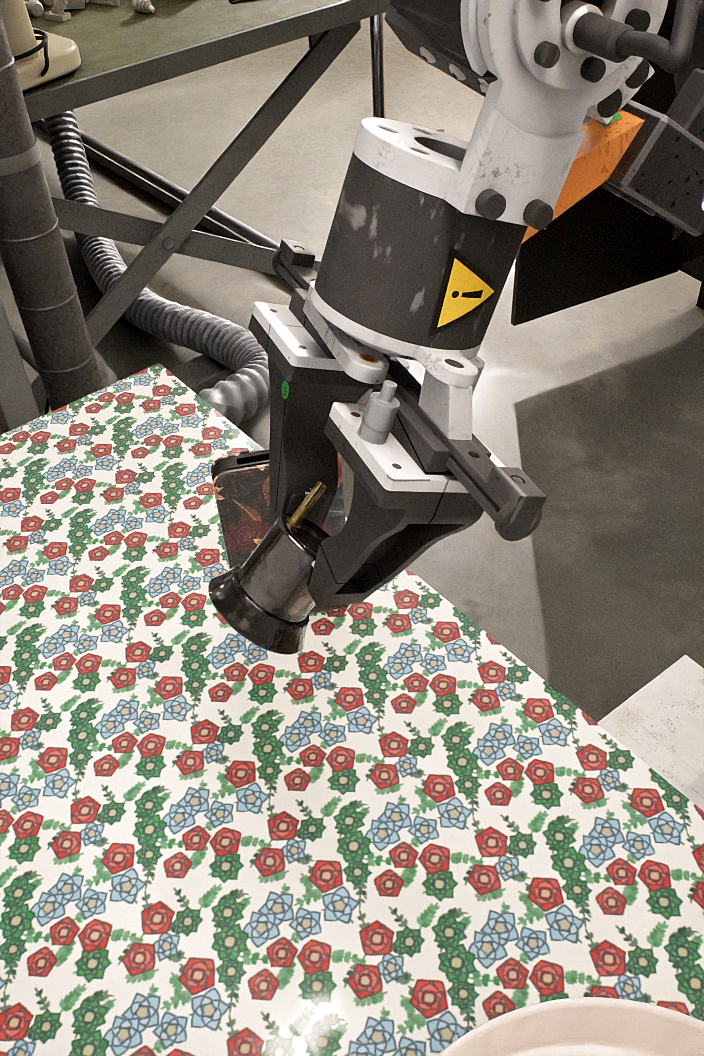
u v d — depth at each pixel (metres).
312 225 2.865
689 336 2.335
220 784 0.597
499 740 0.609
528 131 0.243
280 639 0.340
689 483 1.951
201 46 1.659
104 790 0.598
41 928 0.536
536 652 1.660
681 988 0.494
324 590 0.323
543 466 2.014
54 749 0.622
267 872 0.553
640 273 2.303
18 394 1.586
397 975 0.507
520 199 0.251
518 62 0.230
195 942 0.526
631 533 1.857
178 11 1.811
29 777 0.608
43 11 1.865
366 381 0.278
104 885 0.553
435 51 0.248
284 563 0.333
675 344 2.313
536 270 2.144
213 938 0.527
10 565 0.748
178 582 0.725
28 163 1.372
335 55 2.012
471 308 0.275
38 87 1.546
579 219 2.108
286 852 0.562
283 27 1.741
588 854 0.551
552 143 0.245
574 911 0.527
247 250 2.192
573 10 0.224
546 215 0.252
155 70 1.629
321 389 0.336
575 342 2.342
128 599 0.715
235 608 0.337
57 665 0.673
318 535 0.348
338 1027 0.490
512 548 1.845
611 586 1.761
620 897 0.531
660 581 1.763
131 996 0.507
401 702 0.635
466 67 0.239
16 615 0.709
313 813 0.579
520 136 0.240
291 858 0.559
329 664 0.661
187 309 2.302
